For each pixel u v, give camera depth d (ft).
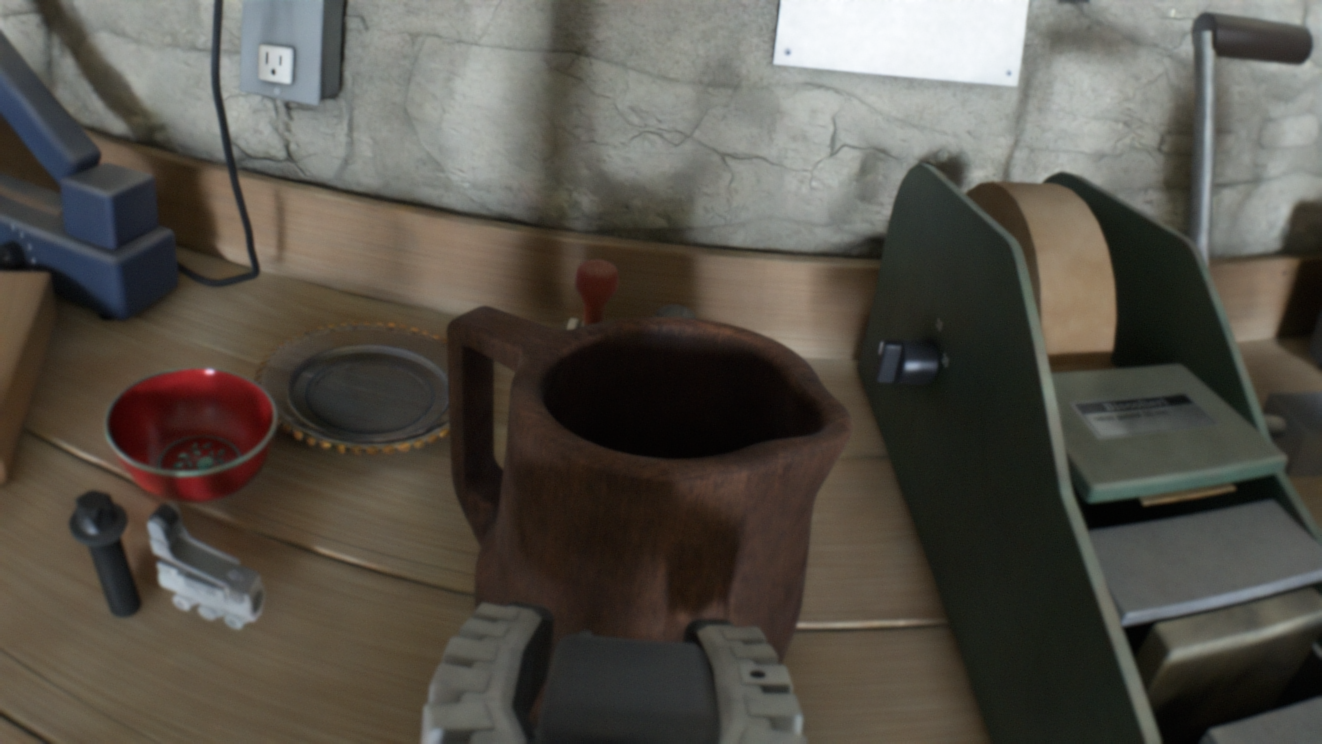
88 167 1.480
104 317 1.382
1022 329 0.886
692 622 0.466
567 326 1.625
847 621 0.865
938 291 1.244
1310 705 0.325
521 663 0.380
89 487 0.868
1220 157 1.775
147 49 1.947
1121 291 1.130
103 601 0.660
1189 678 0.439
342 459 1.154
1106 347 0.993
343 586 0.842
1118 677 0.442
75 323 1.328
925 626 0.850
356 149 1.931
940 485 1.013
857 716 0.678
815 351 1.765
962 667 0.746
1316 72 1.732
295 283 1.837
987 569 0.771
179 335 1.432
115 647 0.594
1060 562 0.617
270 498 0.994
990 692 0.638
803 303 1.760
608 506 0.560
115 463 0.947
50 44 2.006
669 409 0.881
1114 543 0.603
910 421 1.228
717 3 1.838
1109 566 0.567
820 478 0.605
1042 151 1.806
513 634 0.417
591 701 0.205
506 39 1.882
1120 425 0.751
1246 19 1.064
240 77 1.754
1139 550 0.582
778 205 1.842
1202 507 0.737
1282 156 1.757
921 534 1.024
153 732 0.496
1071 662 0.519
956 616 0.804
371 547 0.941
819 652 0.805
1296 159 1.757
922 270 1.353
